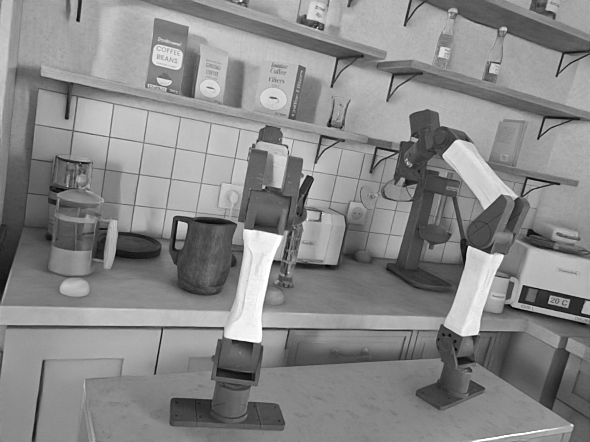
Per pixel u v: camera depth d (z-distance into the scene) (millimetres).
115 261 1321
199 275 1179
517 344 1588
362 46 1541
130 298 1098
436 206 2072
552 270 1602
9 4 1127
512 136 1970
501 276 1545
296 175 821
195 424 835
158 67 1420
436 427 990
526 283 1617
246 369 864
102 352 1065
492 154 2049
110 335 1063
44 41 1397
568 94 2248
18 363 1002
